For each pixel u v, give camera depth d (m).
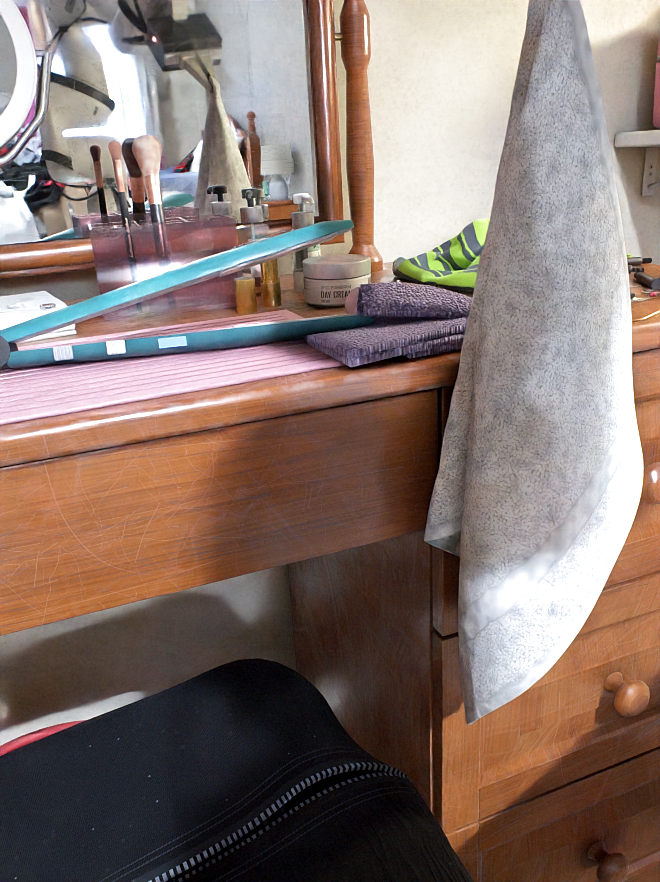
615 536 0.538
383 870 0.434
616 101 1.058
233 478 0.514
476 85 0.973
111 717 0.575
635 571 0.698
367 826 0.458
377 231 0.986
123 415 0.462
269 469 0.522
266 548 0.541
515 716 0.703
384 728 0.808
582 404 0.498
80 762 0.535
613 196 0.487
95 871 0.471
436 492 0.547
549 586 0.511
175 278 0.551
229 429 0.501
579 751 0.752
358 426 0.538
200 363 0.543
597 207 0.478
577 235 0.472
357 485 0.553
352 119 0.858
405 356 0.544
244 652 1.119
